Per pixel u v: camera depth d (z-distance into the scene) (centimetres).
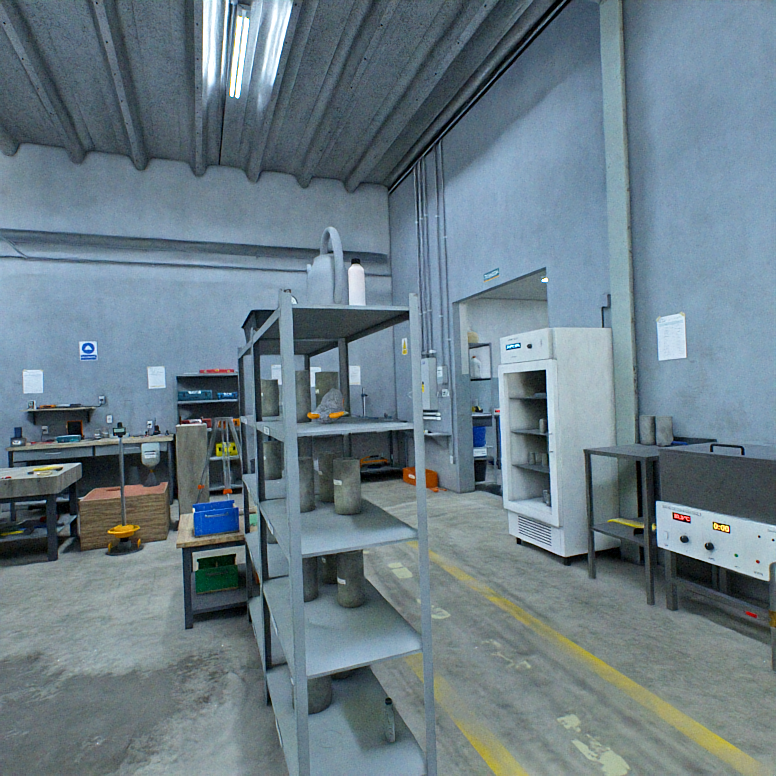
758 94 280.4
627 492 361.0
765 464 231.5
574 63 412.1
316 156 663.5
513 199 496.8
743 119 288.5
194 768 175.8
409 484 700.0
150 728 198.0
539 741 182.4
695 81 314.8
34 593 346.6
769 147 276.1
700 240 315.6
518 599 305.1
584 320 412.3
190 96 535.4
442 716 198.6
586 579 332.7
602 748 177.6
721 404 306.9
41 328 639.5
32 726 202.2
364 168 706.3
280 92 530.2
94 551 440.1
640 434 346.7
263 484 212.8
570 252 424.6
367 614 175.8
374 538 151.0
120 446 438.4
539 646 249.2
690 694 206.3
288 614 178.3
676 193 330.0
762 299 282.5
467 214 580.5
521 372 419.6
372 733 169.8
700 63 311.3
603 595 306.4
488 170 536.4
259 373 212.8
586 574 341.5
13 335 628.8
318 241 768.5
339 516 180.0
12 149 623.5
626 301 355.5
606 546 367.5
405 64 516.4
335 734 170.0
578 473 359.4
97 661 251.6
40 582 367.9
